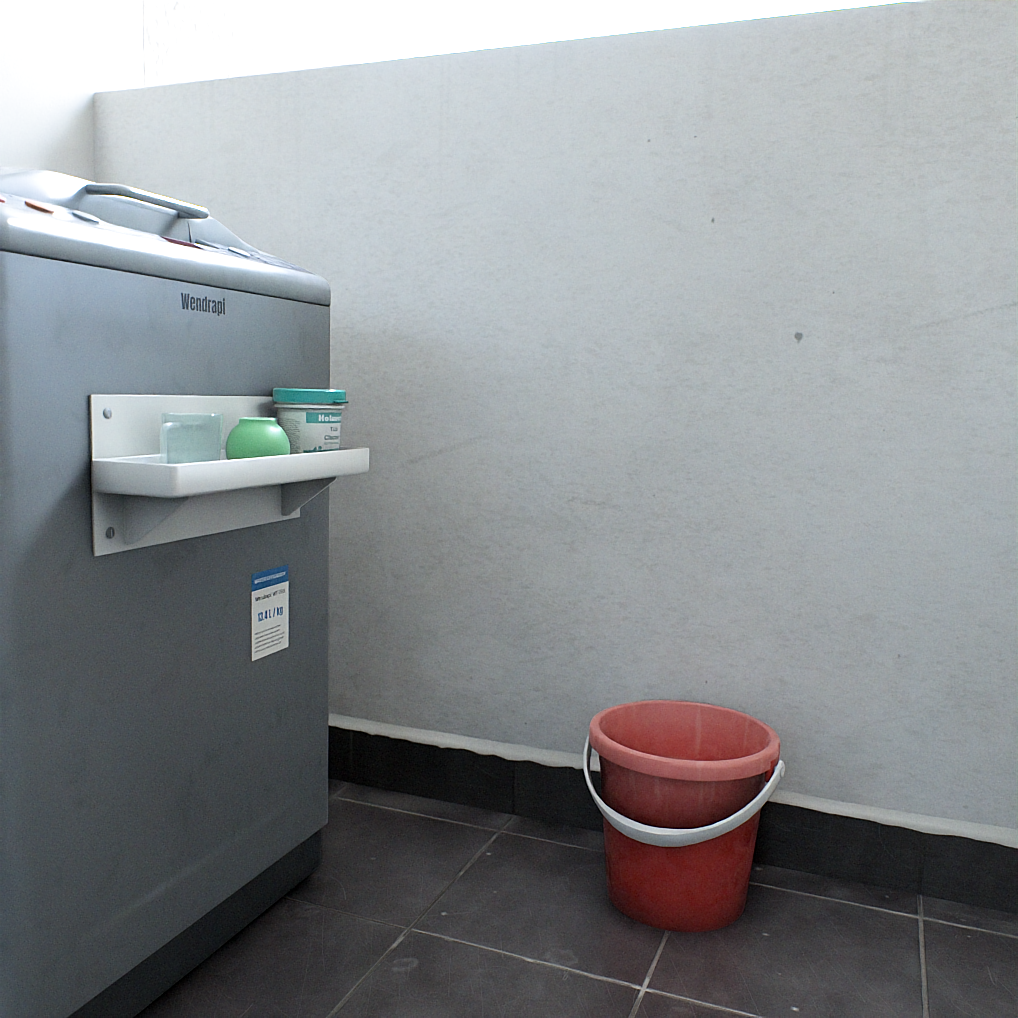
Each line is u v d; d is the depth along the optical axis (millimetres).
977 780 1298
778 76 1299
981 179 1224
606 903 1286
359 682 1640
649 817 1205
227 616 1097
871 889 1343
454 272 1500
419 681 1597
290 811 1243
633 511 1434
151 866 1008
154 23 1845
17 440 814
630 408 1420
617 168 1391
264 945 1169
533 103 1427
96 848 934
